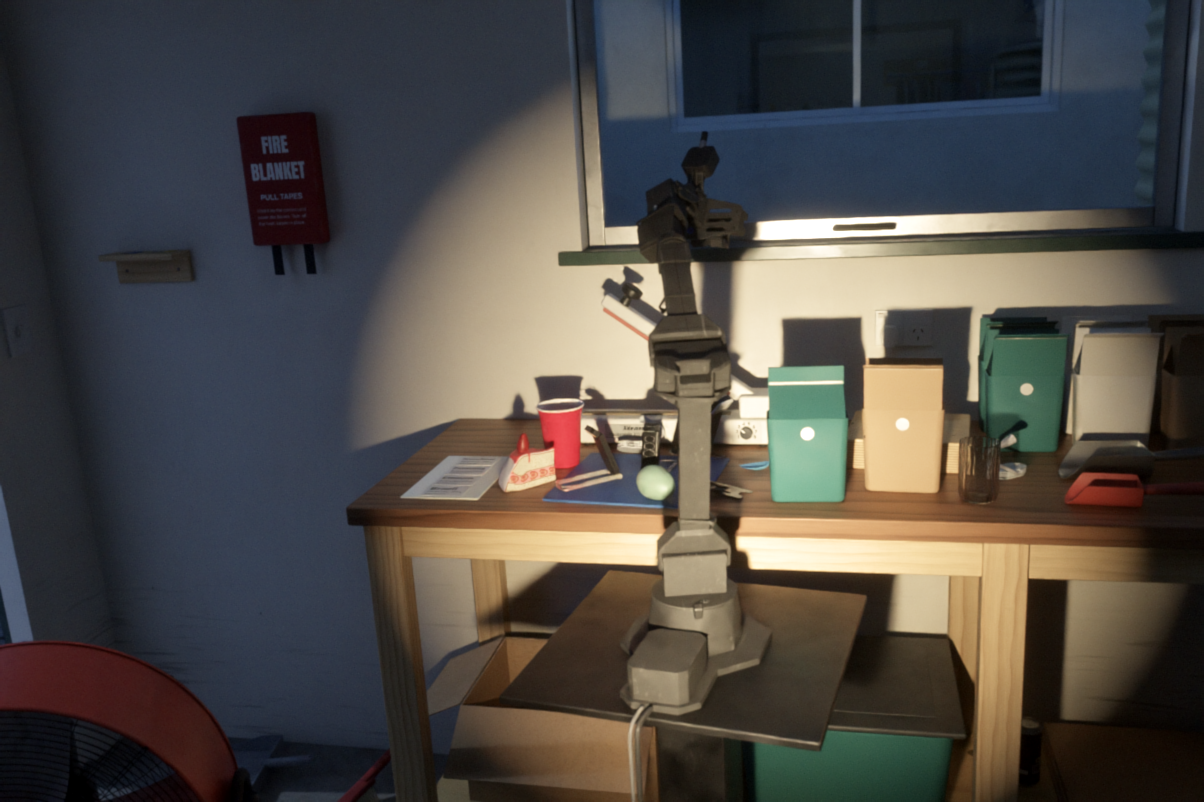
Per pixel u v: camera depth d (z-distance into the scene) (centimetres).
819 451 178.0
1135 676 229.9
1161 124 207.0
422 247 240.4
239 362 258.2
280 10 233.6
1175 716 230.2
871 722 195.6
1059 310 214.2
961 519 169.9
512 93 227.1
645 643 143.6
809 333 226.4
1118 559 167.9
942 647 221.3
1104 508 171.0
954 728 192.2
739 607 152.0
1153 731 220.4
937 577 233.9
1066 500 175.0
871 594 238.2
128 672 180.6
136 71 244.7
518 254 235.9
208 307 256.2
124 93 246.7
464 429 239.3
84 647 182.2
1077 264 211.3
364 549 264.0
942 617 236.0
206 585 277.2
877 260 219.5
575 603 255.0
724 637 148.8
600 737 206.3
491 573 250.5
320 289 248.6
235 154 244.6
